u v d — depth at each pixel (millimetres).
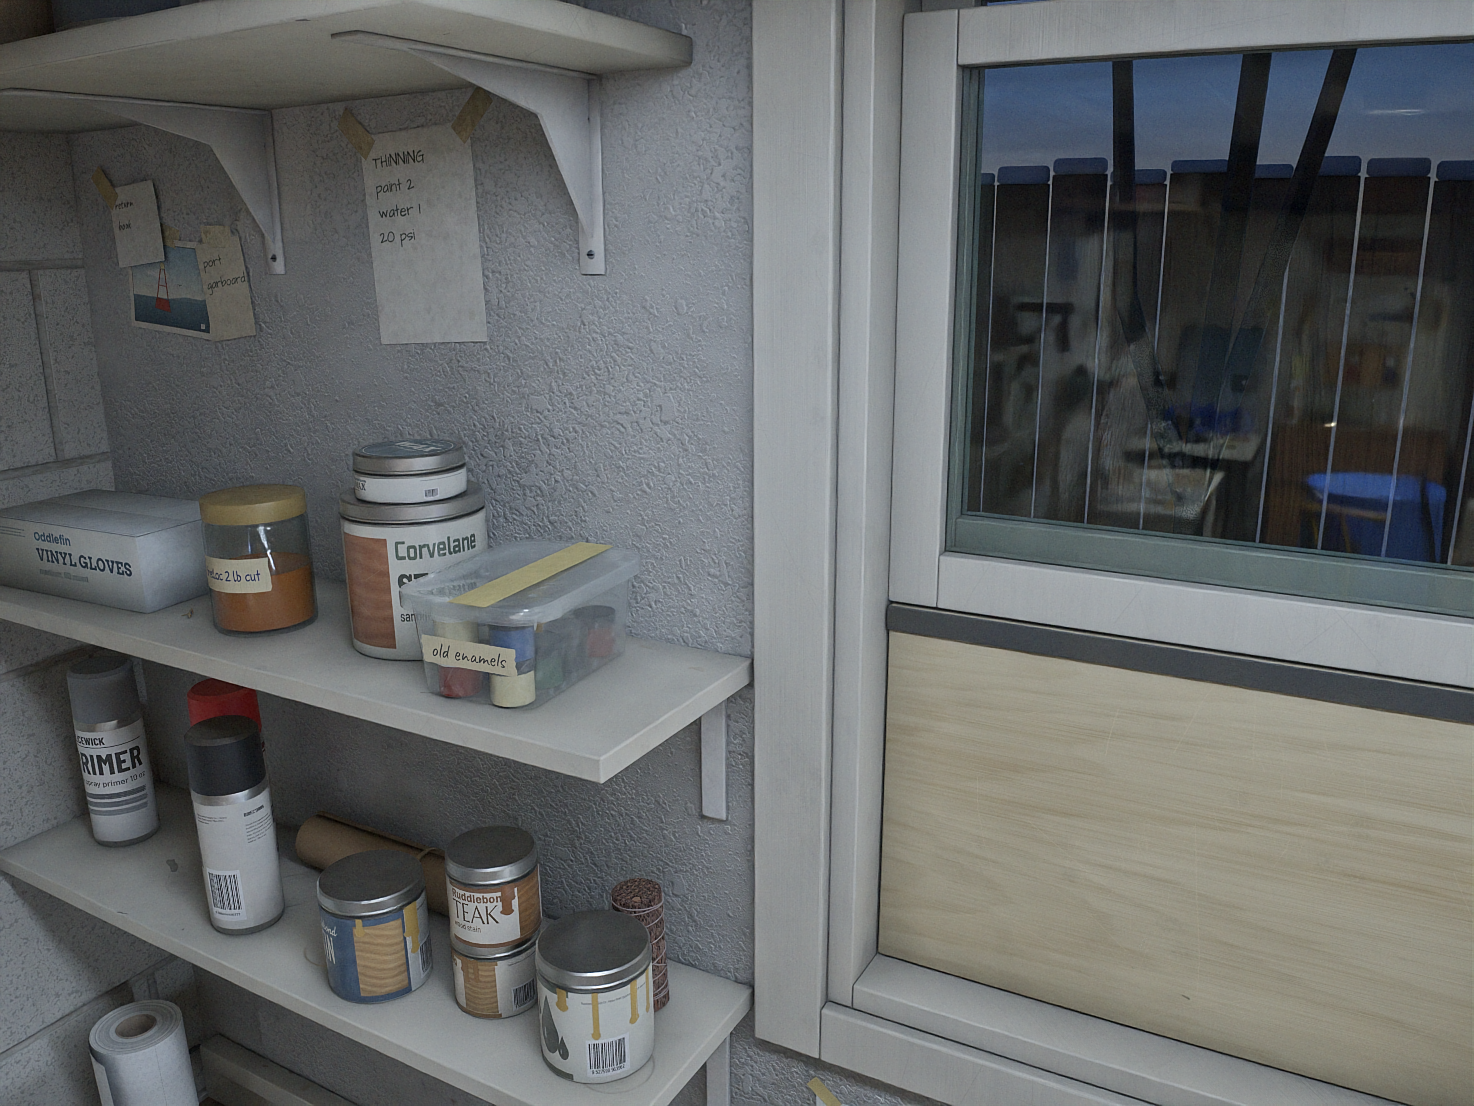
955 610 831
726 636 879
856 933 890
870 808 881
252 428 1093
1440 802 698
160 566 989
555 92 790
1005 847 854
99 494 1128
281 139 986
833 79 722
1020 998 877
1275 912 765
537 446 926
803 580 818
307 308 1018
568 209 858
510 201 882
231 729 991
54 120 1000
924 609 842
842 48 727
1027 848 845
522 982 908
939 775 867
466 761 1055
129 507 1070
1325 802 732
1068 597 787
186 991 1385
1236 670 737
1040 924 855
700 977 960
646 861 975
